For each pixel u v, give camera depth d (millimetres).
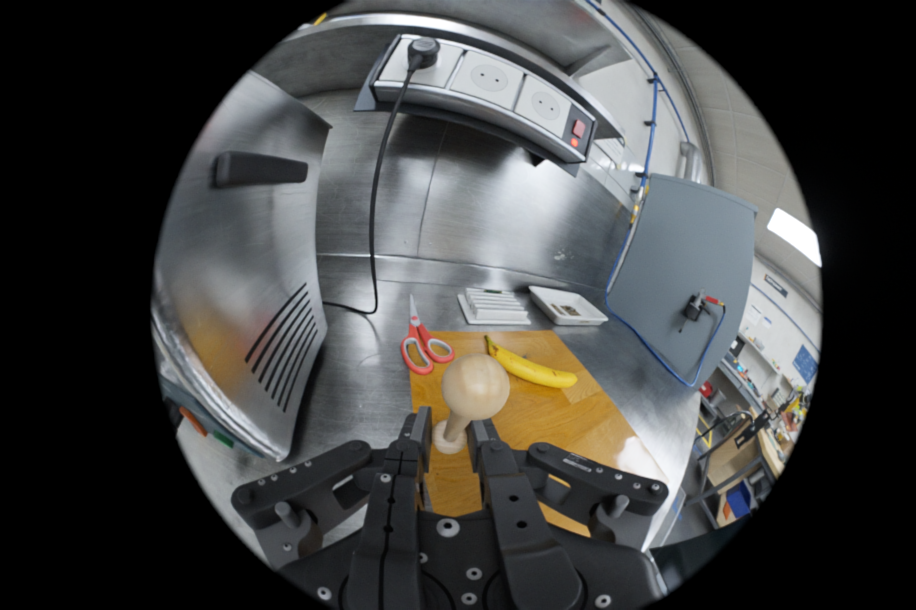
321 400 134
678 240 439
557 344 371
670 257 486
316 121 54
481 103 129
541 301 493
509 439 173
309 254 134
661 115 277
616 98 253
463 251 458
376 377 194
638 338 549
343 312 269
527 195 423
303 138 53
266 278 69
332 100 116
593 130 174
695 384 347
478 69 93
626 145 386
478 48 74
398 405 174
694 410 234
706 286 342
